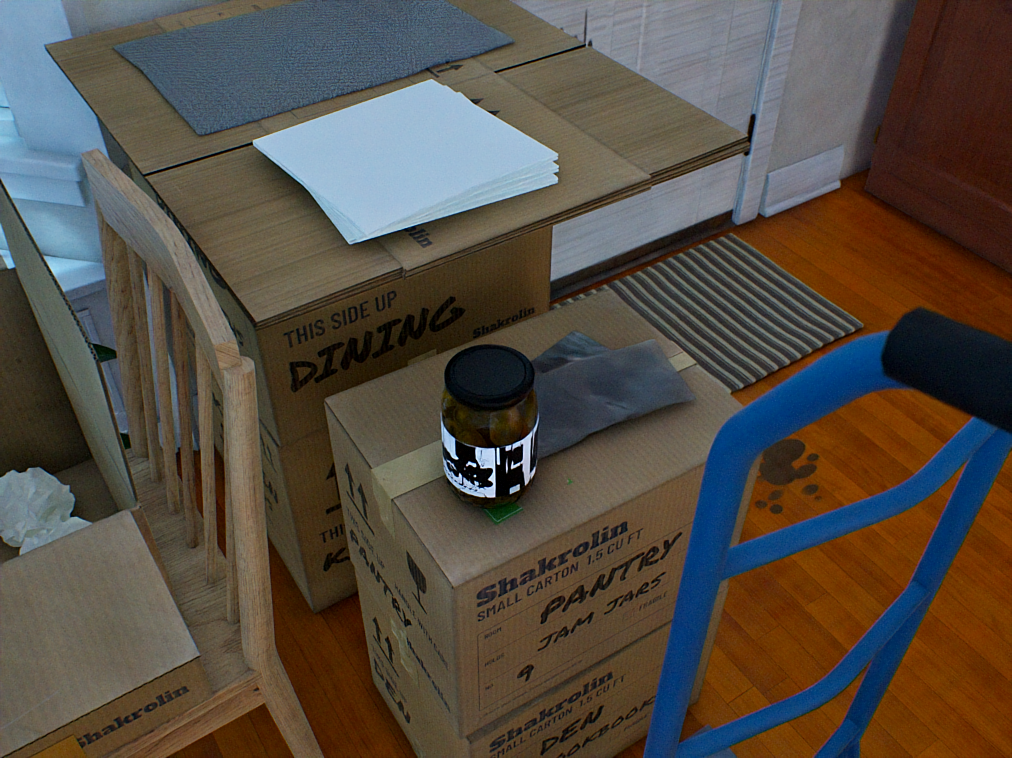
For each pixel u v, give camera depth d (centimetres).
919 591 90.3
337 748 144.2
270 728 146.5
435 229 97.2
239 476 85.9
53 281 77.3
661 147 109.4
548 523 98.1
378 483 102.6
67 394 115.0
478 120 108.4
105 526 78.4
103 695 69.4
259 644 100.5
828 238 243.6
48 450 120.5
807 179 253.4
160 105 116.6
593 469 103.6
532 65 125.0
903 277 231.5
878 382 40.9
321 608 161.5
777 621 160.6
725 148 110.2
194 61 125.8
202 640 105.8
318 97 118.3
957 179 234.7
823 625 160.1
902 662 155.0
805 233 245.3
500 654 105.7
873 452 189.1
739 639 158.1
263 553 93.0
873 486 182.6
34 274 87.2
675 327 216.4
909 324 38.7
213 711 103.8
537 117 114.5
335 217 96.6
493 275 138.2
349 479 114.1
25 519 111.0
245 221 97.9
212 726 105.2
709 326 216.7
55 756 91.7
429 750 134.1
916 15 227.1
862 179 264.8
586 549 102.1
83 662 70.9
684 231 239.1
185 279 84.0
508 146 103.9
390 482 102.1
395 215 93.8
